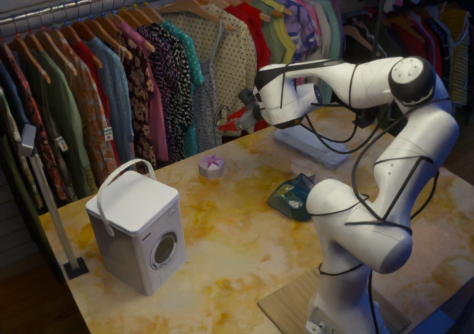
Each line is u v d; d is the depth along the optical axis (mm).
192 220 1392
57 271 1816
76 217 1406
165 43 1543
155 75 1667
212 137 2057
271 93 1163
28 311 2120
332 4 1996
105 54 1489
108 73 1541
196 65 1631
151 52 1616
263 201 1459
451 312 2079
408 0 2264
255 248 1296
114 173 1035
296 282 1181
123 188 1123
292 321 1084
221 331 1076
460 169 3000
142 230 1022
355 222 837
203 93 1937
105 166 1730
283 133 1681
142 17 1603
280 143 1709
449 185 1506
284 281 1198
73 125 1466
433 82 857
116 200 1086
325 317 1015
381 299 1127
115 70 1498
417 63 864
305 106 1201
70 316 2105
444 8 2586
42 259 2347
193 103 2010
